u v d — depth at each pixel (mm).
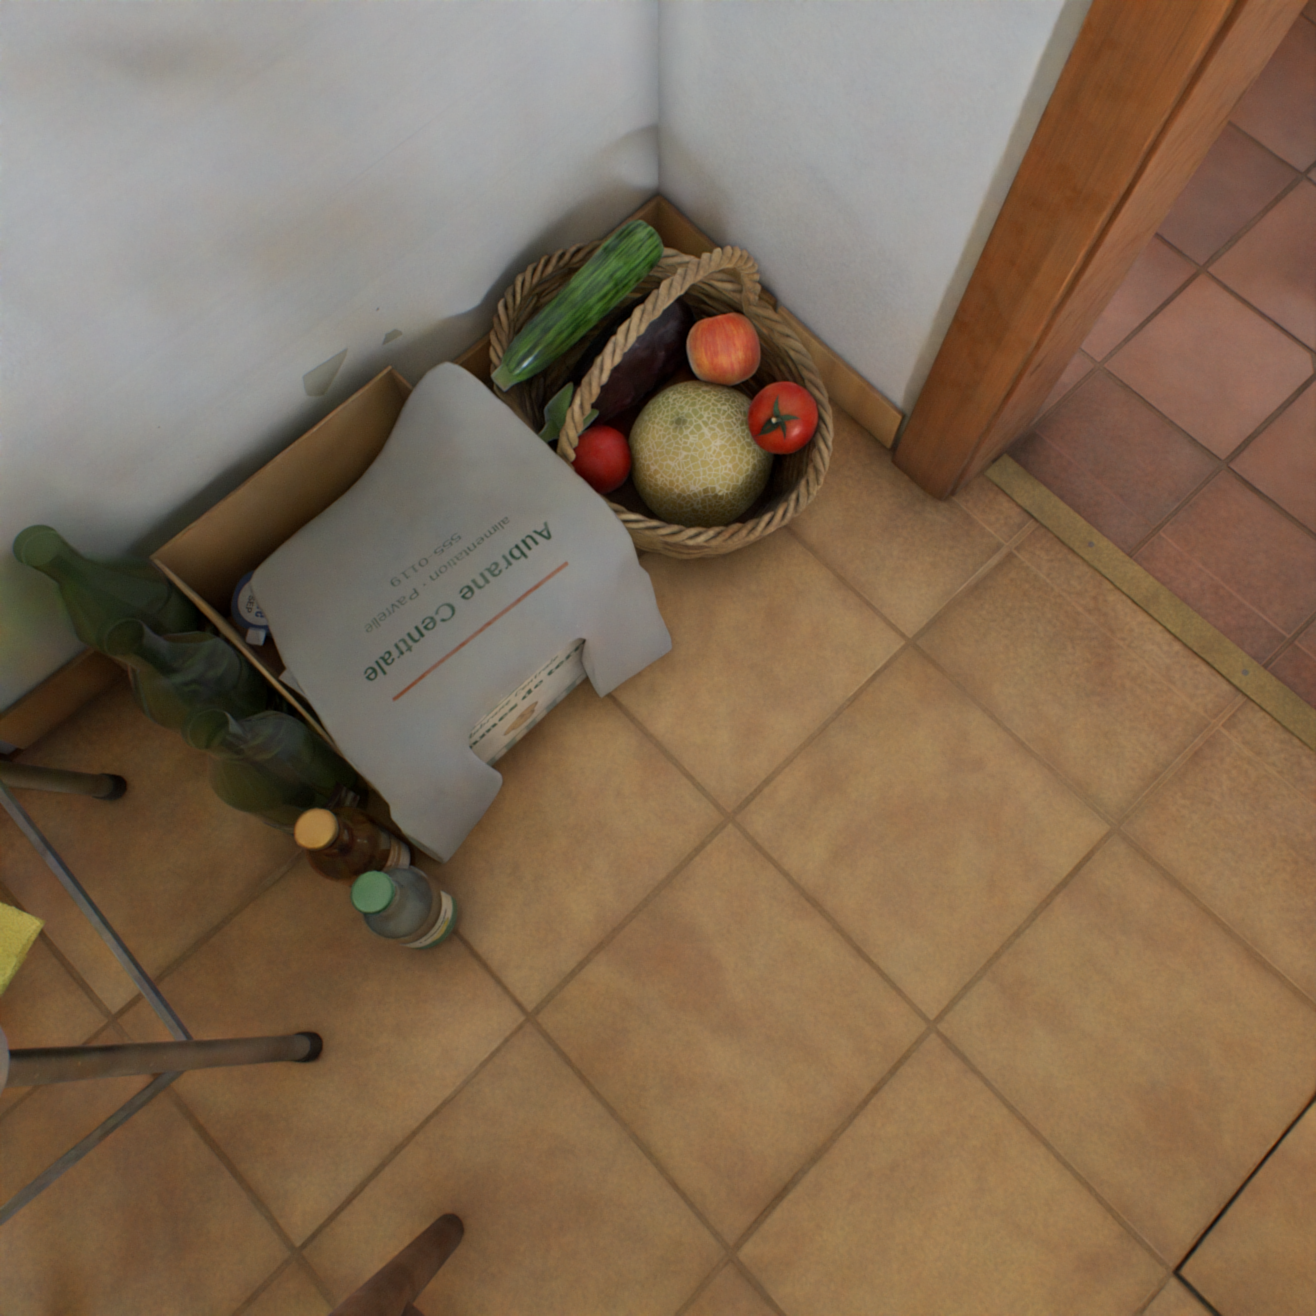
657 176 1219
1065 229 819
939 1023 1066
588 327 1078
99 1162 1028
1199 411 1249
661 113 1134
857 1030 1063
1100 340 1274
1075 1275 1010
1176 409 1250
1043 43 749
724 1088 1047
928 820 1119
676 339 1119
